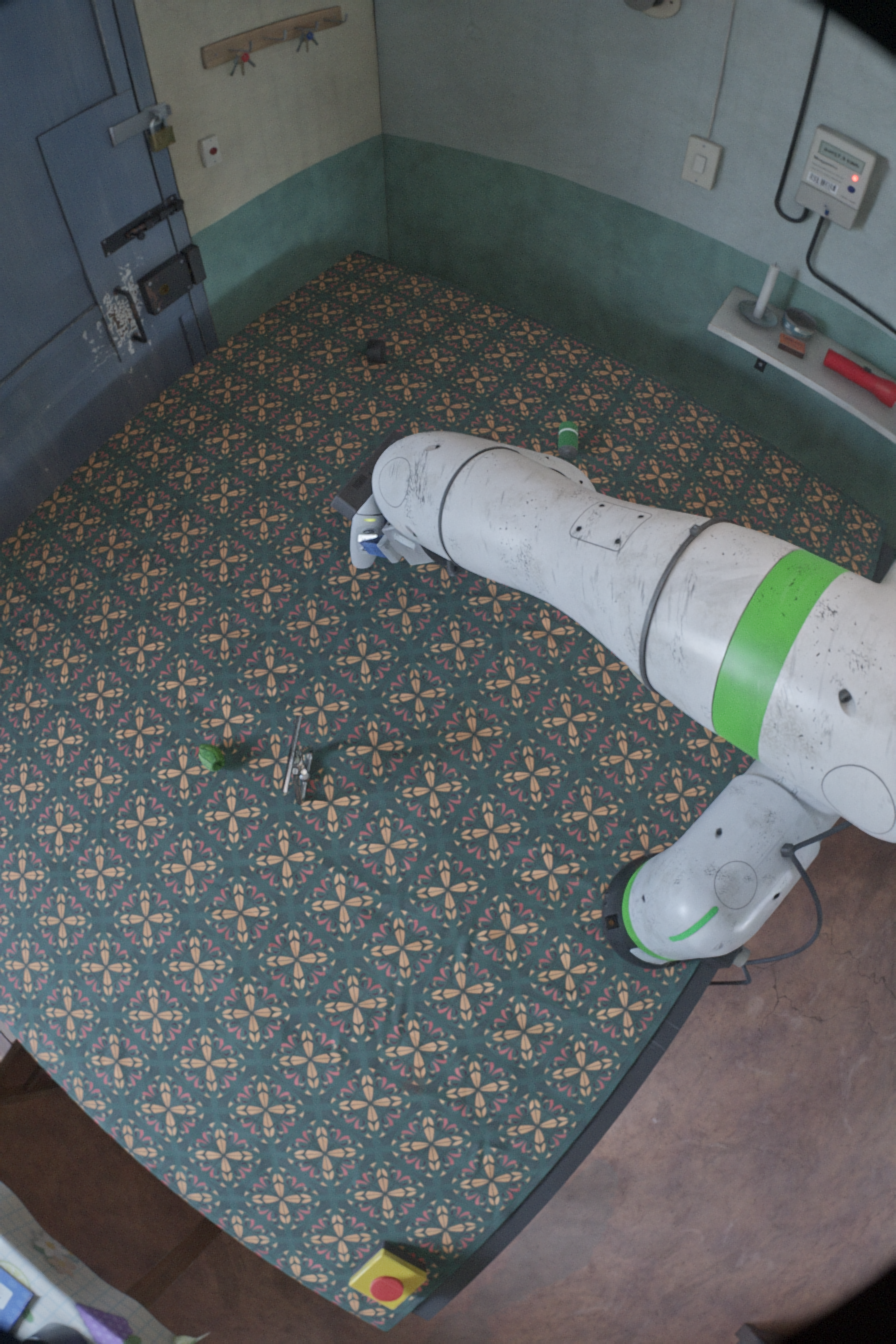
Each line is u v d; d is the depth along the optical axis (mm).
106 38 713
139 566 1074
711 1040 1446
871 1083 1323
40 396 1167
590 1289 1155
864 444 1329
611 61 953
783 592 327
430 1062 759
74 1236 1216
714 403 1567
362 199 1566
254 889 859
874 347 1121
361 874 866
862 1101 1304
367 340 1285
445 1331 1118
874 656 283
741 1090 1376
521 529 479
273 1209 670
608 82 1003
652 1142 1340
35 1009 781
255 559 1070
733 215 1111
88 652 1012
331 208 1500
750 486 1112
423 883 858
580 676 971
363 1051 768
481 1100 735
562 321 1671
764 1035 1435
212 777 925
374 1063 761
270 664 993
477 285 1740
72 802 911
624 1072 739
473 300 1337
